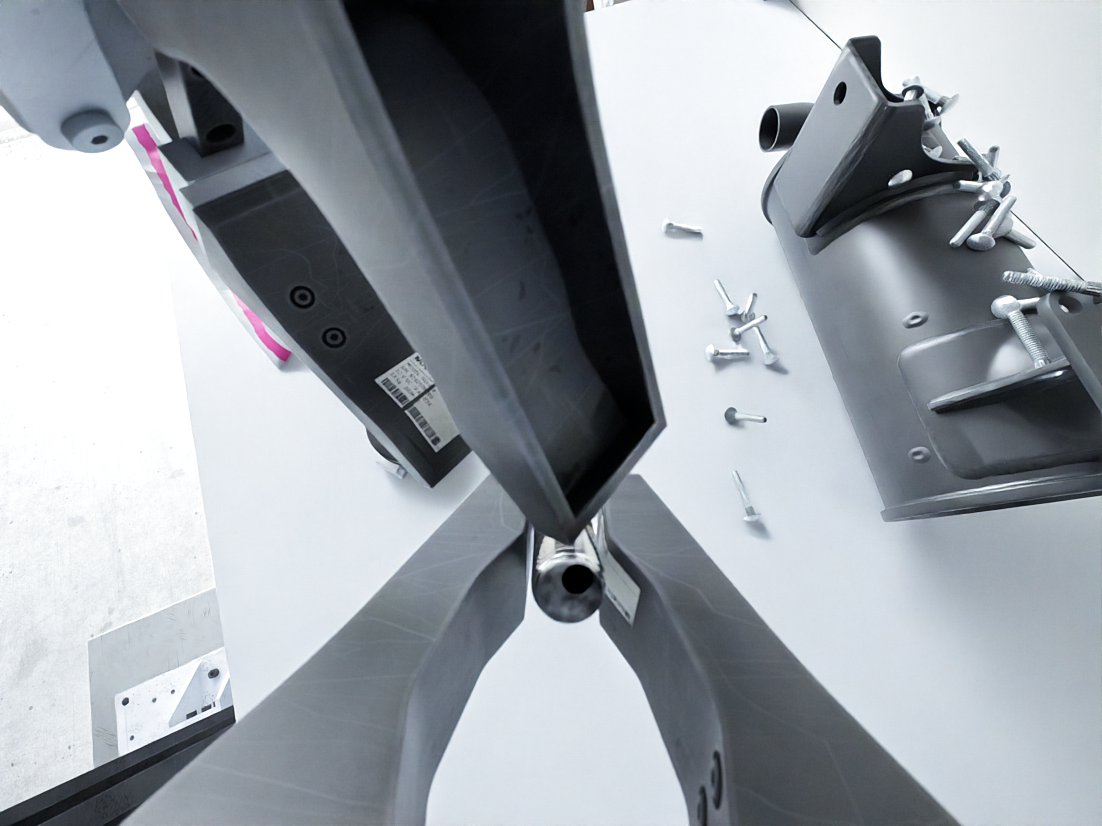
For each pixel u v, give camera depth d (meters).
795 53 0.604
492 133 0.051
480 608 0.078
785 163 0.375
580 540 0.083
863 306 0.332
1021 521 0.378
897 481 0.310
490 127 0.051
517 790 0.308
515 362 0.060
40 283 1.342
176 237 0.480
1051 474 0.248
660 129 0.548
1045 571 0.364
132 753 0.386
